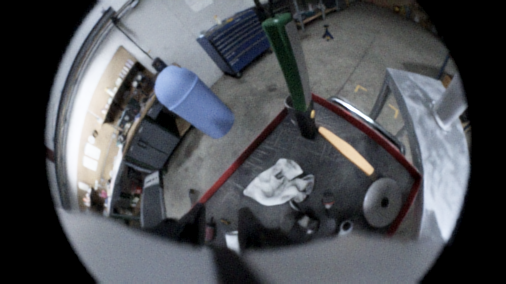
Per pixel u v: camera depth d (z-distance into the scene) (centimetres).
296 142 34.2
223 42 143.3
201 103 120.0
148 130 134.9
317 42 174.9
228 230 31.5
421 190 12.8
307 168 30.5
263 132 36.3
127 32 69.7
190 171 168.7
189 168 171.9
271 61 194.2
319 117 34.1
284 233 5.2
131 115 129.3
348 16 186.7
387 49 108.7
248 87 186.4
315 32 192.2
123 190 191.9
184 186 163.4
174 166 190.3
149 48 114.4
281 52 13.1
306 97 20.2
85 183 94.1
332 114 32.7
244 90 187.1
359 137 27.2
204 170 158.3
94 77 64.3
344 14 197.4
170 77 87.4
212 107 132.9
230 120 162.0
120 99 121.4
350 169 25.7
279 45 12.1
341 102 34.8
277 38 11.2
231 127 166.4
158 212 66.4
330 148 29.8
